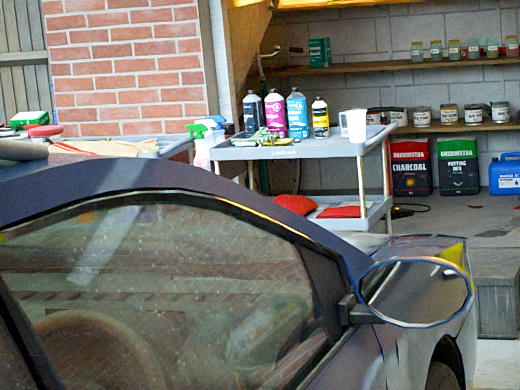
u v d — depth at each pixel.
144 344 2.181
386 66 7.538
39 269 3.921
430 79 7.831
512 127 7.363
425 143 7.673
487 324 5.004
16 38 8.879
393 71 7.886
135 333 2.194
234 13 5.958
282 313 2.409
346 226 5.107
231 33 5.914
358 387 2.188
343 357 2.166
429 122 7.628
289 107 5.441
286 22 8.068
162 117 5.811
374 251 2.965
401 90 7.911
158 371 2.162
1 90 9.014
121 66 5.822
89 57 5.868
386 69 7.542
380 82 7.946
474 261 5.205
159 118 5.819
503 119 7.493
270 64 8.169
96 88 5.892
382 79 7.937
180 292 2.625
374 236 3.322
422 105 7.690
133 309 2.308
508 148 7.763
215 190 1.970
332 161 8.174
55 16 5.883
